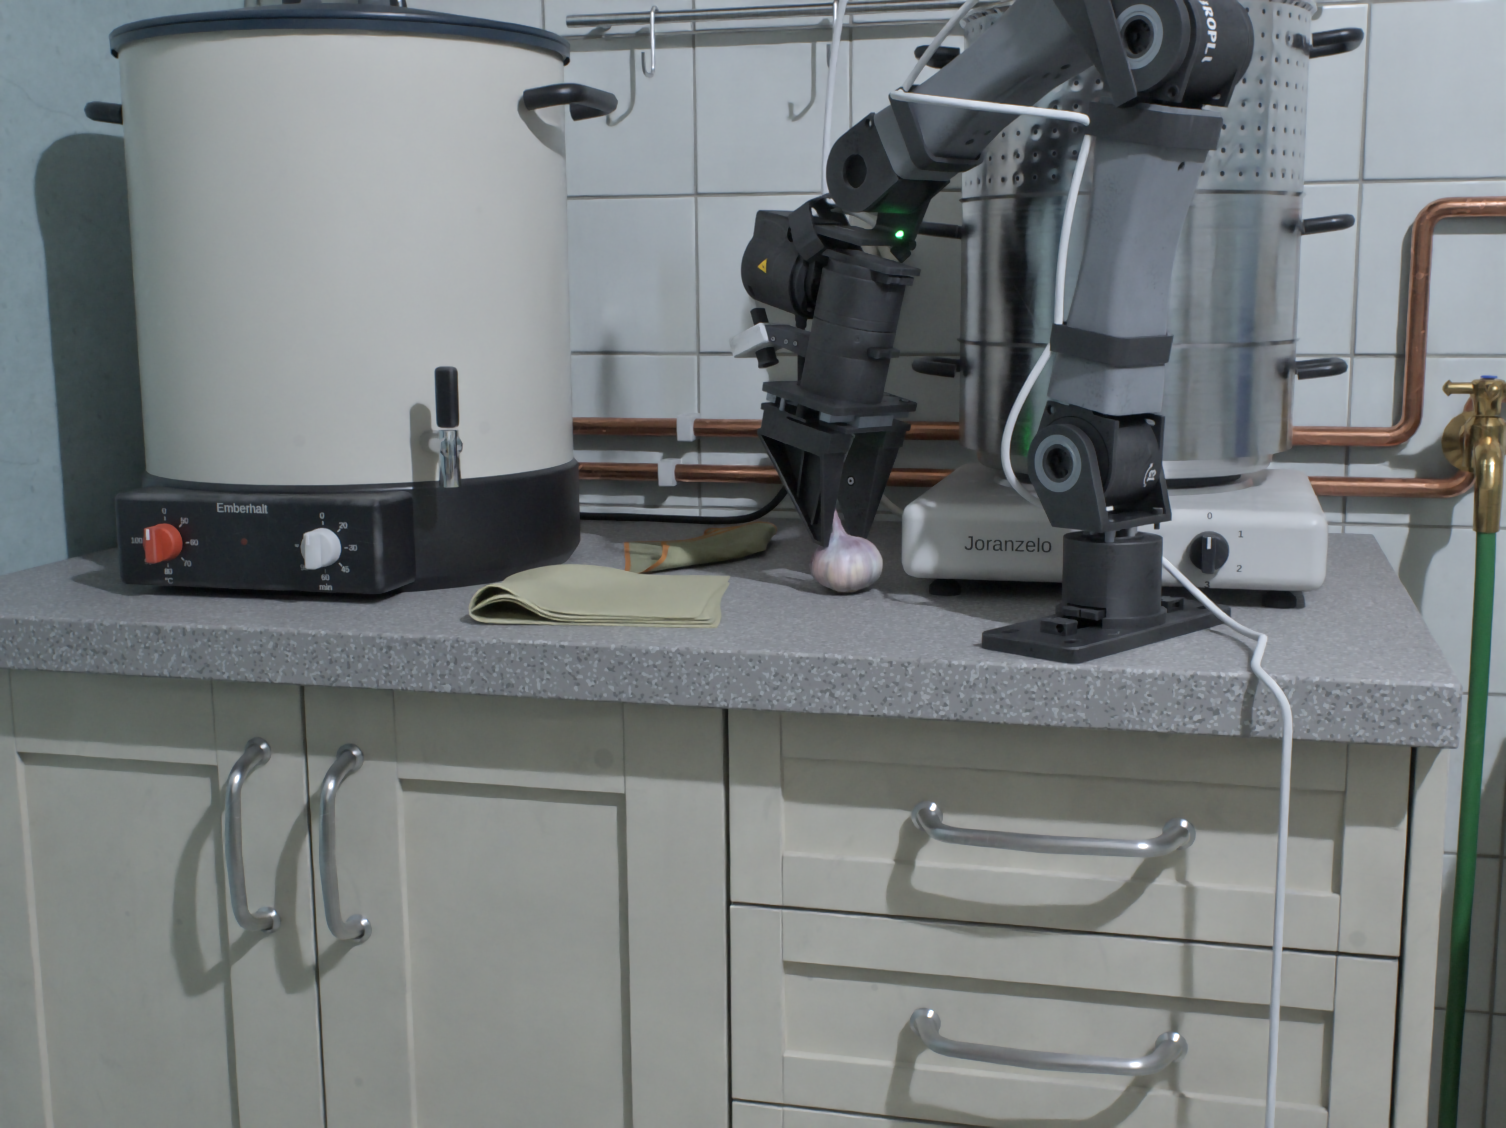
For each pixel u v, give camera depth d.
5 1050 1.378
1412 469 1.587
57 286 1.523
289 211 1.280
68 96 1.529
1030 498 1.169
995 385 1.339
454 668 1.179
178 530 1.318
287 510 1.292
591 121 1.725
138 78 1.321
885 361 1.292
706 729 1.183
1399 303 1.566
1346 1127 1.118
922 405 1.689
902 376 1.690
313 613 1.262
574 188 1.741
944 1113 1.187
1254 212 1.273
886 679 1.104
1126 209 1.084
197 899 1.319
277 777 1.274
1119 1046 1.156
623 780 1.206
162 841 1.318
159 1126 1.362
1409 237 1.555
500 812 1.242
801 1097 1.211
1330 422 1.598
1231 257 1.270
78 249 1.550
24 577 1.428
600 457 1.781
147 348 1.370
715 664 1.131
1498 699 1.601
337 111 1.270
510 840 1.244
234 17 1.255
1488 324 1.550
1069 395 1.132
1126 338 1.100
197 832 1.309
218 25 1.259
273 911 1.291
